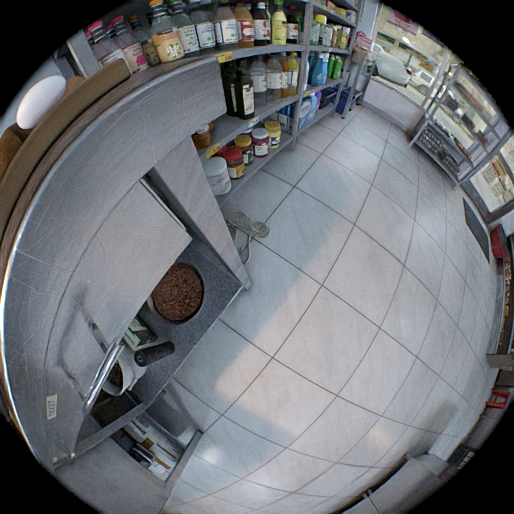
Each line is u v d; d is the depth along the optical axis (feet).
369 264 2.824
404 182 3.324
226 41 0.678
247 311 2.732
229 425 2.209
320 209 3.138
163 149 0.214
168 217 0.457
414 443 1.451
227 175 2.439
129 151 0.168
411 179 3.362
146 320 2.107
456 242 2.818
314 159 3.494
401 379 2.182
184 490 1.501
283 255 2.937
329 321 2.623
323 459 1.831
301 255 2.924
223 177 2.367
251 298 2.781
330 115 4.098
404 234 2.943
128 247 0.384
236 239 3.047
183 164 0.347
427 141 3.205
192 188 0.430
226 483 1.693
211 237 0.708
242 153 2.567
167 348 1.824
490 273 2.382
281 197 3.233
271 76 1.485
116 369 1.550
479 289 2.354
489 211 2.448
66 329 0.271
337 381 2.341
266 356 2.535
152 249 0.476
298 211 3.140
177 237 0.553
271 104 1.956
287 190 3.272
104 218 0.197
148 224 0.405
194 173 0.397
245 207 3.205
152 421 1.809
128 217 0.333
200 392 2.396
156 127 0.175
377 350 2.417
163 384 1.867
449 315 2.369
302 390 2.347
